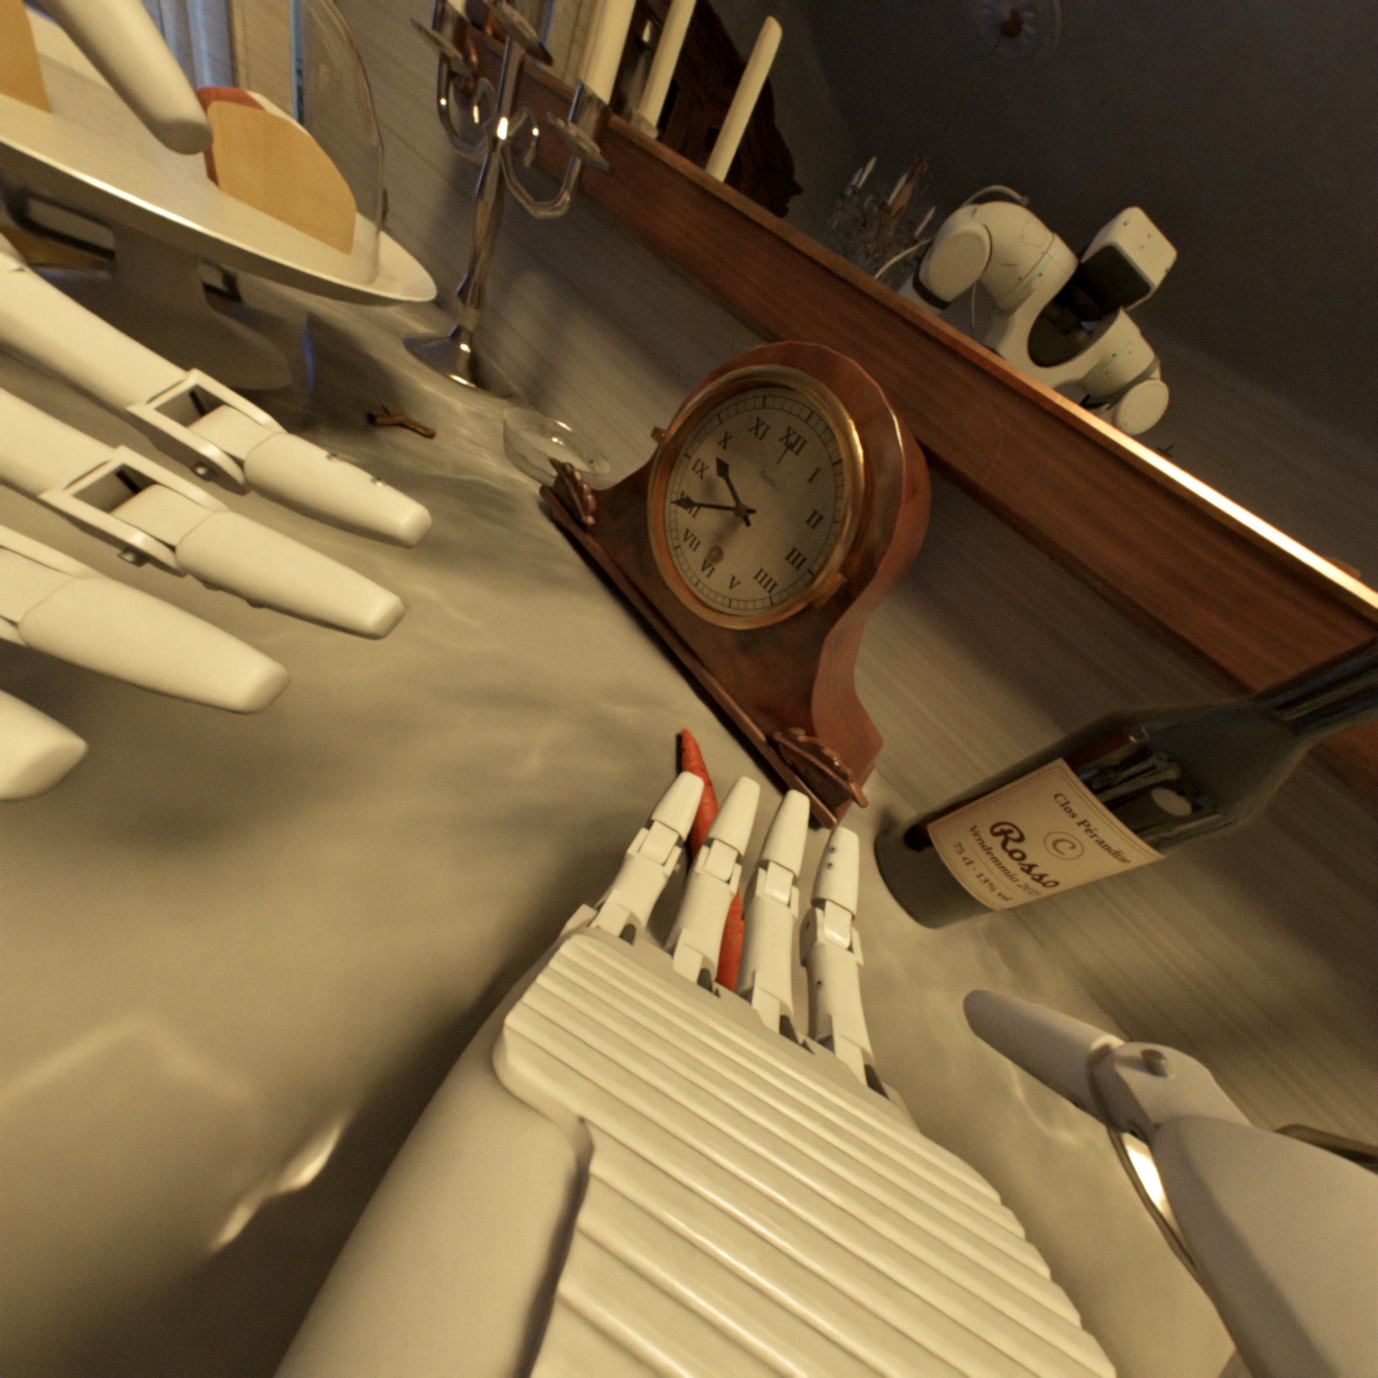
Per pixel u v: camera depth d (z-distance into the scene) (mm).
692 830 235
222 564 70
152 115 64
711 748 306
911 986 256
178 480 72
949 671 365
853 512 223
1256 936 289
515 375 617
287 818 155
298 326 396
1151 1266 217
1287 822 269
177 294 275
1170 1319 204
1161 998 328
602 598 361
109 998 112
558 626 306
